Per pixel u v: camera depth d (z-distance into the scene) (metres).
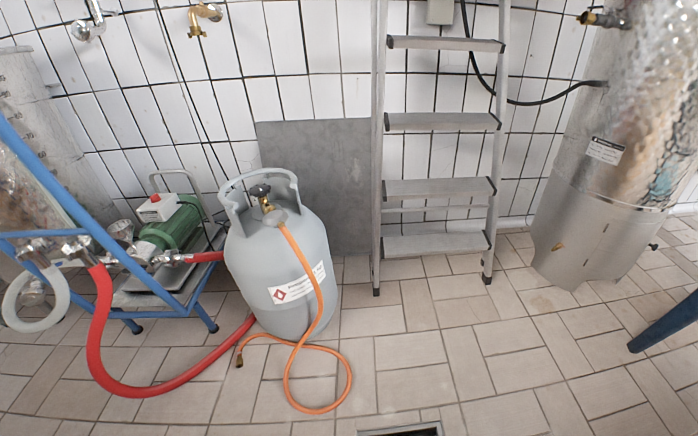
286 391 0.725
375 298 1.040
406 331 0.923
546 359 0.825
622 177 0.766
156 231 0.801
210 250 0.968
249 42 0.838
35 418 0.571
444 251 0.973
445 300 1.038
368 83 0.971
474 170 1.250
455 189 0.890
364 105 1.016
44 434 0.545
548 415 0.683
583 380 0.760
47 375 0.679
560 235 1.008
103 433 0.582
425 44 0.695
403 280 1.123
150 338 0.839
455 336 0.905
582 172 0.868
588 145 0.827
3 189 0.561
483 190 0.891
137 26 0.748
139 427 0.612
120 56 0.787
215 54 0.841
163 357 0.788
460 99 1.047
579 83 0.752
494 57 0.966
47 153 0.654
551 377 0.775
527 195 1.381
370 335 0.906
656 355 0.810
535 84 1.042
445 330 0.926
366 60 0.924
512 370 0.800
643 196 0.759
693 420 0.624
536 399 0.722
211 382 0.740
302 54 0.885
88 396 0.653
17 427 0.540
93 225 0.470
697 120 0.604
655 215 0.792
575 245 0.965
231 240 0.645
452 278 1.133
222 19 0.785
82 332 0.824
